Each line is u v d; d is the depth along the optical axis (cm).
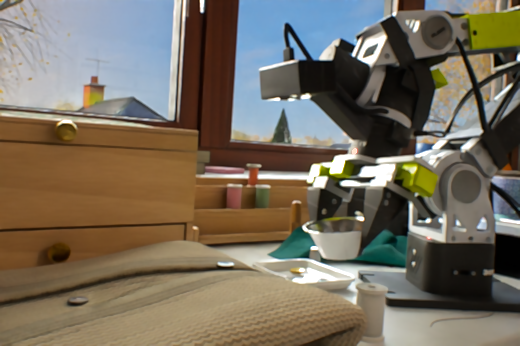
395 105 55.7
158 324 33.7
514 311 54.6
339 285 59.1
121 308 37.0
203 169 96.7
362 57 59.7
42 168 54.5
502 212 119.2
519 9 63.0
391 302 54.0
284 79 49.1
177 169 63.8
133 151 60.3
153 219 62.2
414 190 49.8
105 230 58.8
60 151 55.5
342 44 56.0
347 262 75.6
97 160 57.9
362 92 54.8
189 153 64.7
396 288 58.3
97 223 58.2
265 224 90.9
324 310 35.9
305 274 65.8
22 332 32.9
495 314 53.6
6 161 52.4
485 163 57.3
